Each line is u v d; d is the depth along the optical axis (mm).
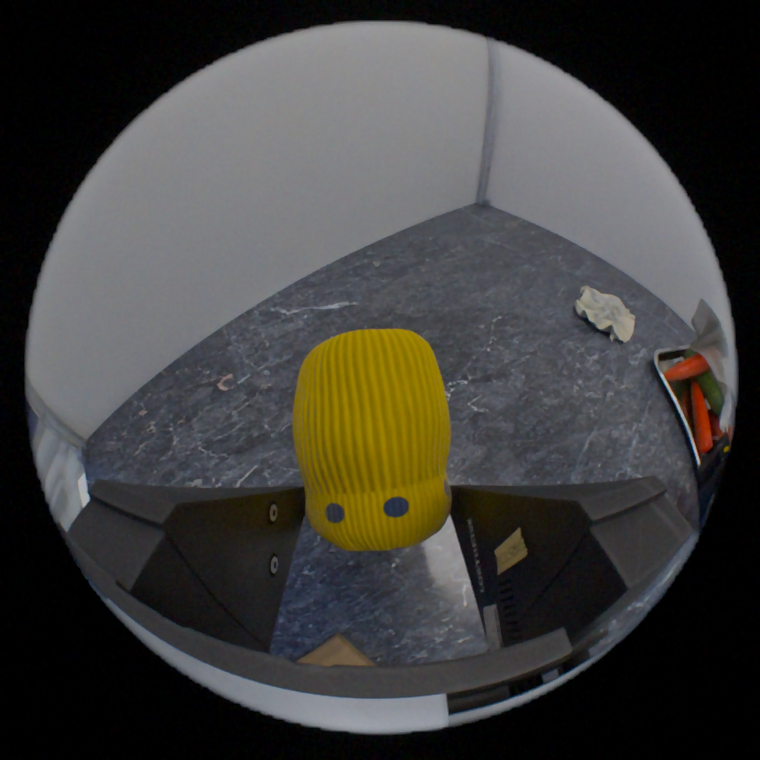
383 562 197
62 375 188
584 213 464
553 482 227
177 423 276
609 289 421
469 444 257
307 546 205
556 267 454
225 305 355
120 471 233
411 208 506
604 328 343
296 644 150
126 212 176
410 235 515
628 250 428
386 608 173
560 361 315
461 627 158
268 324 368
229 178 246
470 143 481
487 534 71
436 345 334
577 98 246
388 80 264
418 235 515
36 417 1098
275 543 75
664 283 387
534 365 312
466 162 519
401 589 182
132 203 175
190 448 257
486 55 274
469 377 304
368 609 173
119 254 198
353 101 268
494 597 59
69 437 209
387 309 375
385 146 363
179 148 175
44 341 143
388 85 272
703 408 215
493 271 434
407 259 456
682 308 370
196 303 318
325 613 170
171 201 212
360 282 417
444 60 265
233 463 249
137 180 162
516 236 528
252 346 344
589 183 404
